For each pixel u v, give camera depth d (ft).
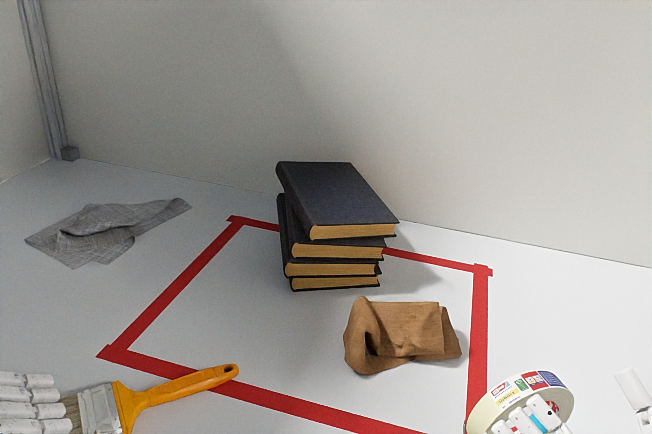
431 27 2.612
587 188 2.778
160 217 3.032
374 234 2.460
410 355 2.102
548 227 2.952
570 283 2.704
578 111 2.601
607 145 2.640
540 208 2.911
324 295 2.483
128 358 2.038
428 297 2.521
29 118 3.426
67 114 3.572
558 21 2.432
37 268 2.520
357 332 2.025
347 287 2.537
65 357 2.019
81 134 3.623
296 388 1.963
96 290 2.401
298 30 2.818
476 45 2.592
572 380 2.085
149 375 1.970
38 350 2.041
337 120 3.010
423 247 2.932
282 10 2.789
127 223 2.933
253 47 2.940
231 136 3.272
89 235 2.796
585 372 2.130
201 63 3.084
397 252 2.866
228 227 2.987
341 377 2.027
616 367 2.166
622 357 2.223
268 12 2.817
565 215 2.888
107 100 3.415
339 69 2.858
